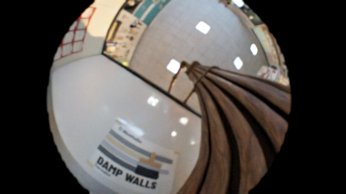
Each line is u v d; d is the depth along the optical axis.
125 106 0.401
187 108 0.812
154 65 3.705
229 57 2.464
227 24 1.288
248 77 0.091
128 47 2.537
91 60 0.402
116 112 0.333
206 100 0.203
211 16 1.360
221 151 0.064
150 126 0.411
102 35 0.369
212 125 0.121
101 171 0.074
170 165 0.273
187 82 3.873
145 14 1.398
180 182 0.195
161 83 4.219
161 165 0.255
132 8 1.246
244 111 0.080
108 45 0.618
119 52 2.245
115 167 0.135
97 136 0.176
